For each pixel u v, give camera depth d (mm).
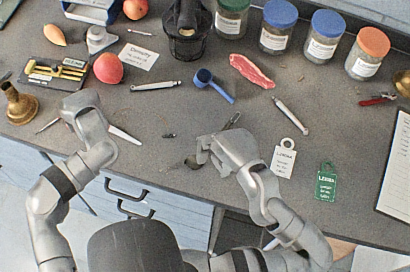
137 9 1035
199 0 902
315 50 989
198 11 882
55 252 592
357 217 852
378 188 882
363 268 1422
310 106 976
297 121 943
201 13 933
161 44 1054
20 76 989
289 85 1002
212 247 1547
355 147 929
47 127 940
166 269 404
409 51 1057
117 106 968
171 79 1004
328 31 917
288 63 1033
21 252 1667
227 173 778
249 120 956
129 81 1000
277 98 984
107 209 1431
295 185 885
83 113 715
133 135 934
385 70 1035
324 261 691
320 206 864
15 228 1716
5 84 871
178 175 892
